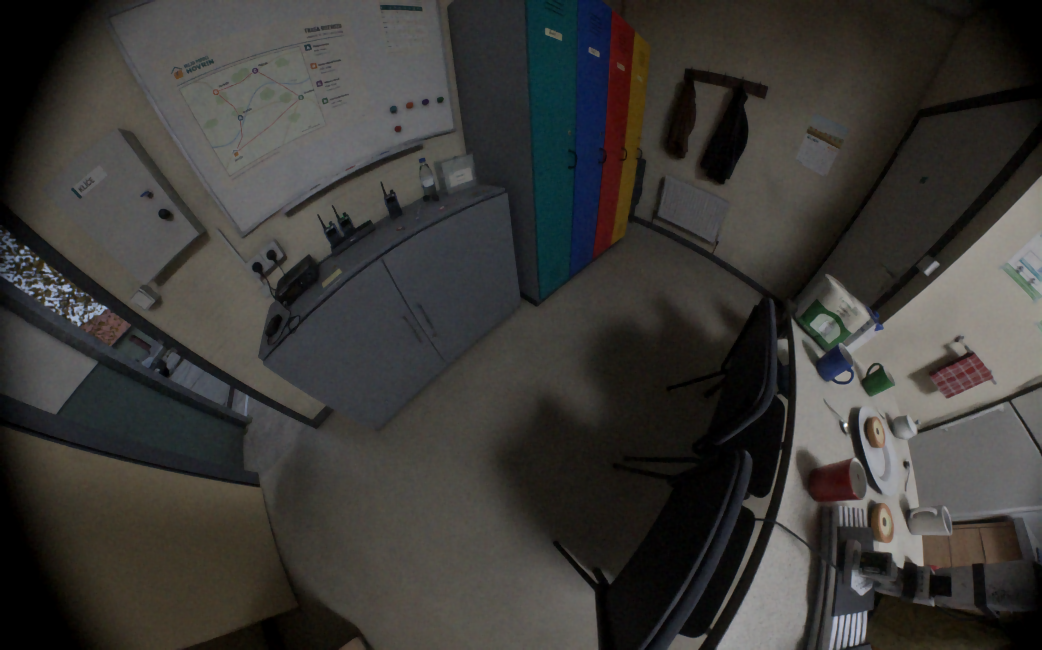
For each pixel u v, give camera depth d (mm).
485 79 519
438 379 1178
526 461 922
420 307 805
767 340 347
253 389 479
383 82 378
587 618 418
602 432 996
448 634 332
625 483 832
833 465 142
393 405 963
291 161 320
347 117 383
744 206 1288
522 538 689
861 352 421
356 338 650
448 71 516
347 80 279
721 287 1640
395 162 684
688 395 1074
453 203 771
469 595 485
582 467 897
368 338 699
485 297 1151
